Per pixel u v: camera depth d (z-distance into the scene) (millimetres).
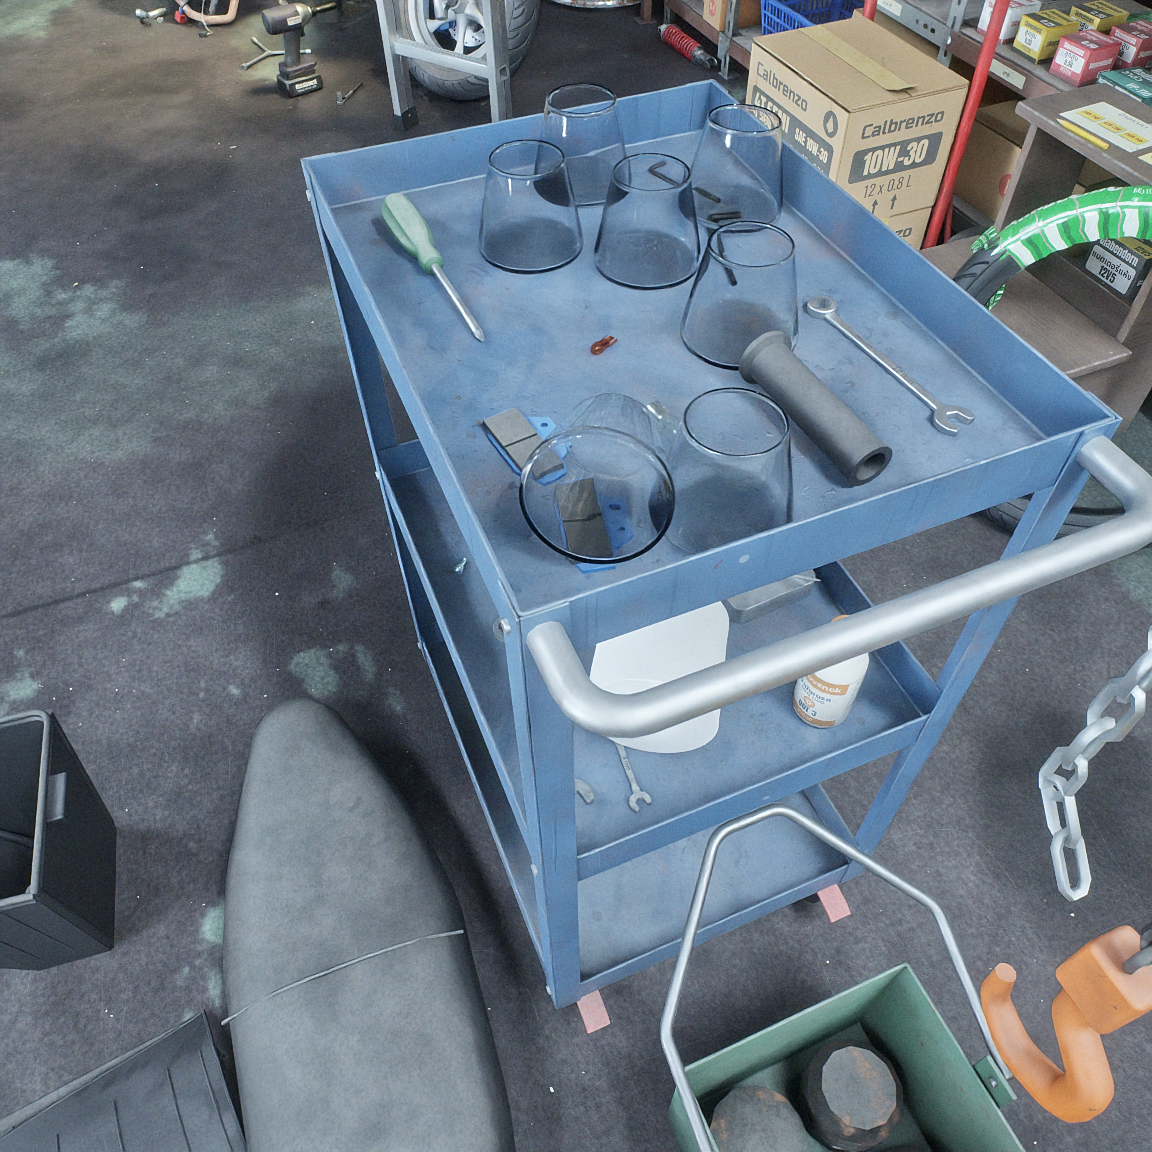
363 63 2900
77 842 1115
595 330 711
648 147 900
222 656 1461
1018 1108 1053
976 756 1339
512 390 666
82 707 1403
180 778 1326
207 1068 1054
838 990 1136
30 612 1520
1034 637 1472
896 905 1202
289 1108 948
